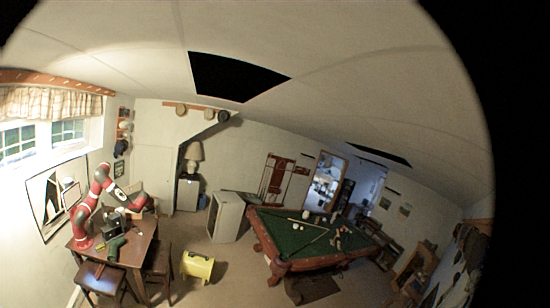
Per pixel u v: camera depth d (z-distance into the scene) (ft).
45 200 2.371
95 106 4.200
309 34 0.952
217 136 11.829
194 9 0.861
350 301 5.597
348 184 15.071
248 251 8.980
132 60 2.129
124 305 4.139
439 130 0.766
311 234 7.247
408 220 7.026
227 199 8.562
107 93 4.397
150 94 6.065
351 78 1.418
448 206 3.259
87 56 1.443
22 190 1.497
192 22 1.105
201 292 5.817
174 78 3.527
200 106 8.002
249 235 10.551
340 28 0.654
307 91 2.647
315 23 0.748
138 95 6.325
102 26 0.791
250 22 1.028
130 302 4.366
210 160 12.495
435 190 4.177
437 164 1.675
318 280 7.190
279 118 7.289
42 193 2.241
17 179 1.374
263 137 12.364
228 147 12.297
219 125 11.514
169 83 4.078
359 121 2.978
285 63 1.804
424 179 4.117
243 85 3.465
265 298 5.998
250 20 0.992
